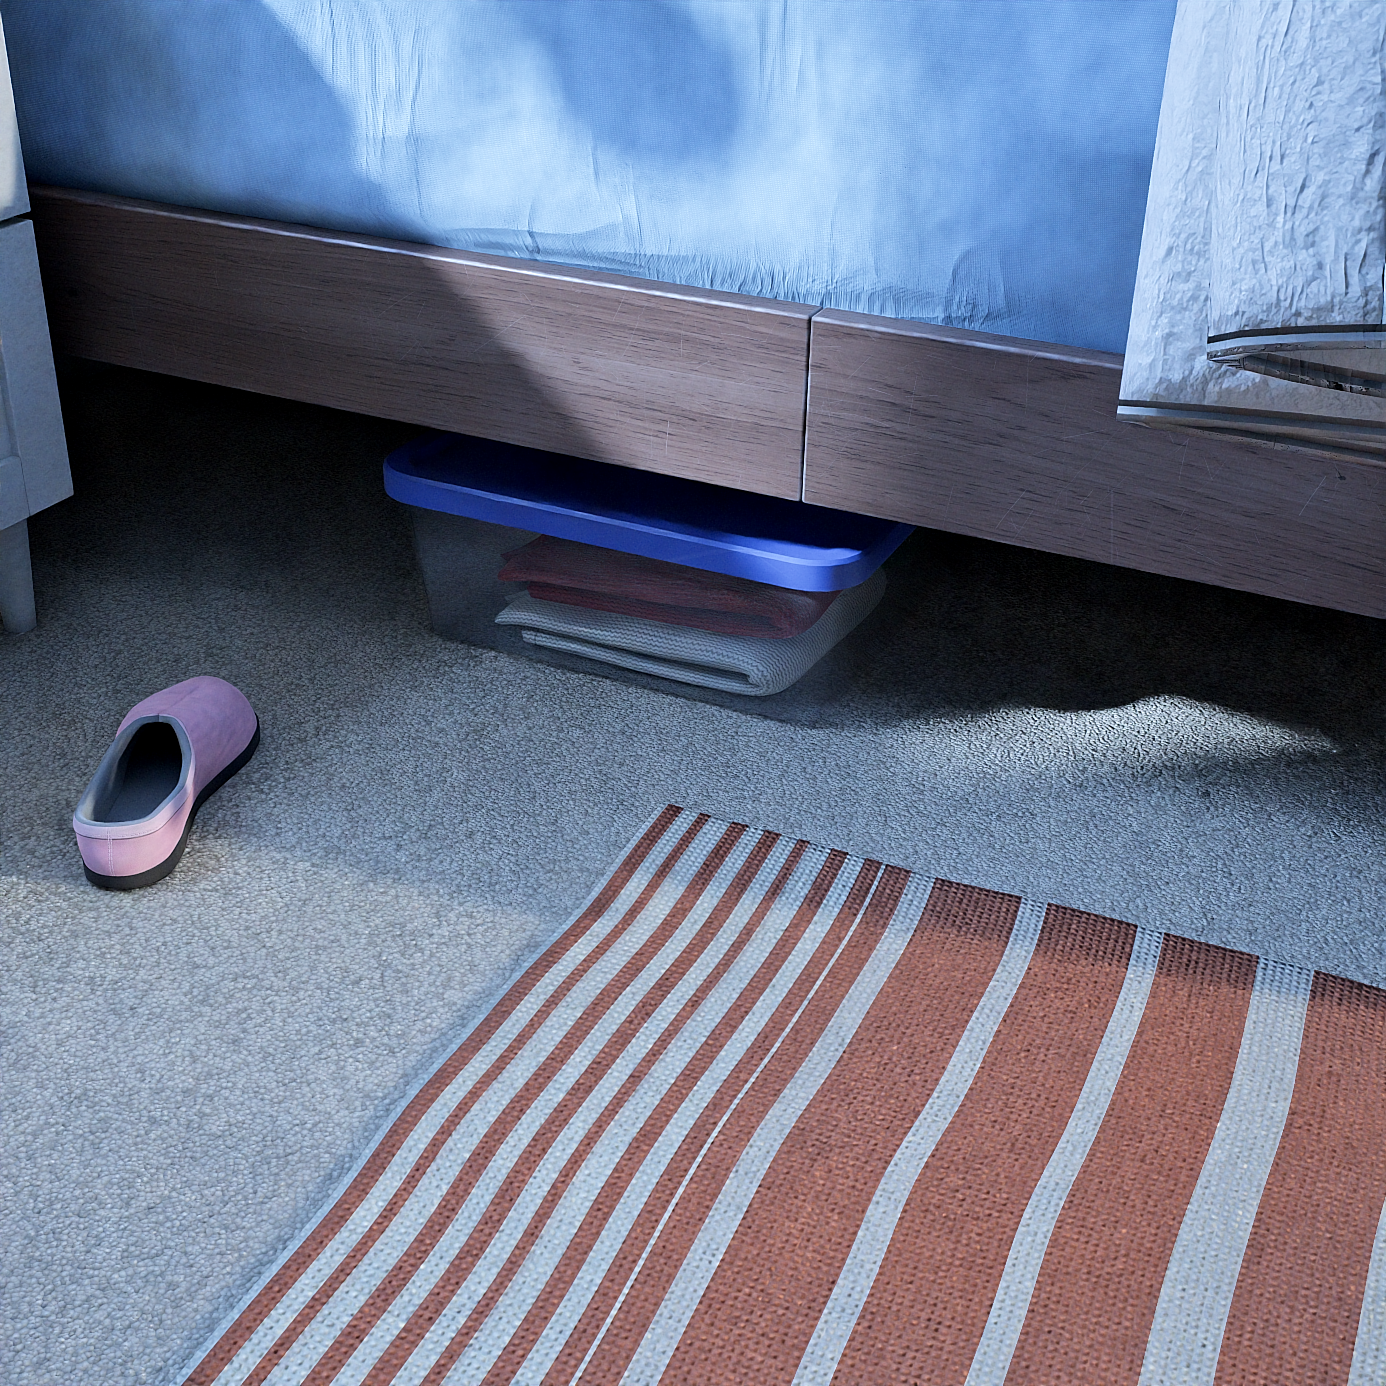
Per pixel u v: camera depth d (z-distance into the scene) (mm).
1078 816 1315
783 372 1216
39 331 1419
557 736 1400
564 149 1244
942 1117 1029
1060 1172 992
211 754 1305
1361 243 899
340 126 1311
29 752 1366
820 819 1305
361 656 1508
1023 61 1076
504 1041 1079
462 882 1230
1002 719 1435
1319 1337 897
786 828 1295
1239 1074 1065
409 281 1315
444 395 1344
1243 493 1116
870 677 1491
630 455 1296
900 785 1347
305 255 1345
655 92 1205
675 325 1236
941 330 1169
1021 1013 1110
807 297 1217
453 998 1123
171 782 1314
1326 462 1086
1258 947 1183
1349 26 898
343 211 1327
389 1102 1041
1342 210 901
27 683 1458
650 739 1399
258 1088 1049
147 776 1320
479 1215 957
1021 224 1116
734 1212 962
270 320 1385
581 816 1303
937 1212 965
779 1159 997
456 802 1317
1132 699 1467
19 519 1445
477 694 1455
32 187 1444
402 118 1289
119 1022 1098
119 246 1418
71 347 1486
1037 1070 1065
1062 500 1169
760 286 1224
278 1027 1096
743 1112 1029
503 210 1270
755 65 1168
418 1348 881
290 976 1139
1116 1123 1027
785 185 1185
